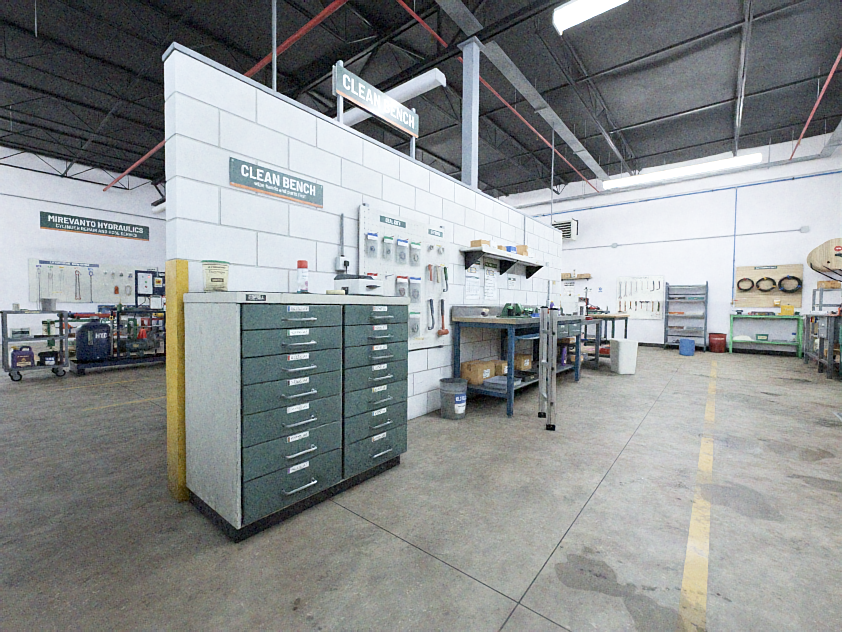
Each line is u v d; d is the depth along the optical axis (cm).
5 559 141.3
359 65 534.2
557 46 494.8
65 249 922.1
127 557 143.1
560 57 515.7
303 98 624.9
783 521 171.8
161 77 568.8
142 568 137.3
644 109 647.6
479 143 788.8
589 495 193.7
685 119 678.8
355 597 124.7
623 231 963.1
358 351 192.3
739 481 211.1
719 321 843.4
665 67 530.8
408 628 113.0
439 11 415.5
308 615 117.3
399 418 218.7
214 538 155.2
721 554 148.4
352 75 266.2
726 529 165.2
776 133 727.4
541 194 1090.6
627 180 749.1
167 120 183.5
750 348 810.8
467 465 228.6
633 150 821.9
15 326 860.1
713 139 760.2
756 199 800.5
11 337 456.6
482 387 344.4
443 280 343.8
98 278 969.1
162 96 621.6
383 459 209.0
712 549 151.4
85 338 507.1
